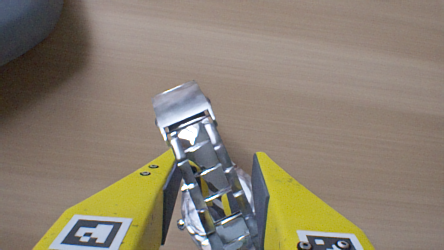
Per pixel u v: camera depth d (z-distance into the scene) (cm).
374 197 21.4
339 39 22.0
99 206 9.2
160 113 14.0
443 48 22.5
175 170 12.9
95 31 21.1
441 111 22.1
